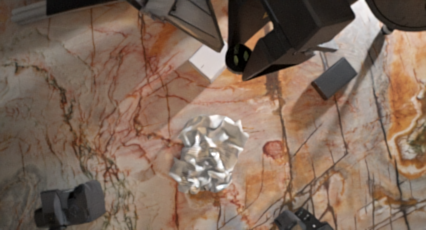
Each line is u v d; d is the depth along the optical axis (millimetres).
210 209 512
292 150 523
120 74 538
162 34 547
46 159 521
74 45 545
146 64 540
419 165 520
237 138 523
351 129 528
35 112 530
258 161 521
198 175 497
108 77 538
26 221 508
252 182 517
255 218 510
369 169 520
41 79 537
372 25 550
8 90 535
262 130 527
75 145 524
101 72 539
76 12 552
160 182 517
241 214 511
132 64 540
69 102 532
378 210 511
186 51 543
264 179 518
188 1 265
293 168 520
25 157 521
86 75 538
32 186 515
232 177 518
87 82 537
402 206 512
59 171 518
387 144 525
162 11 244
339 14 121
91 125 528
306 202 513
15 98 533
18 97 534
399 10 113
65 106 532
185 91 535
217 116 518
